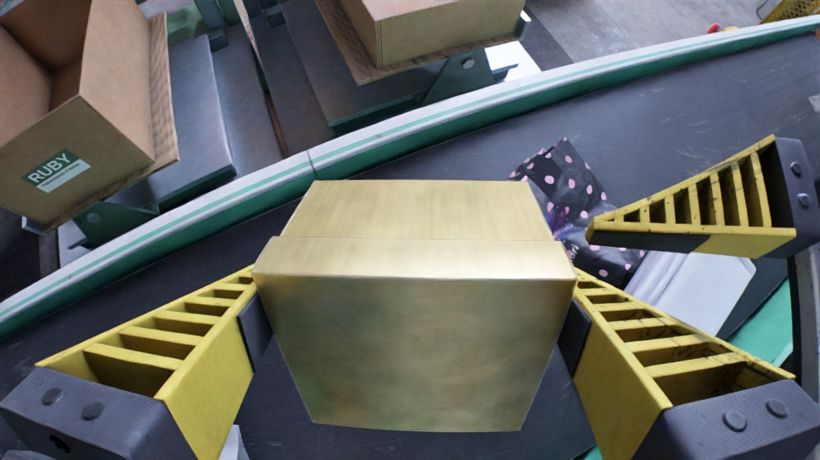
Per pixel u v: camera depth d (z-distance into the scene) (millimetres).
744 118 490
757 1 1937
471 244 92
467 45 618
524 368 99
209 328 75
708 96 498
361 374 105
